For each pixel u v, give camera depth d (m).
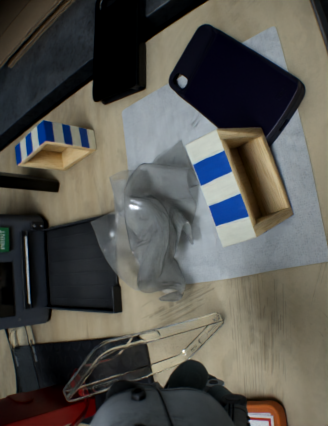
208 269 0.383
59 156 0.557
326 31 0.310
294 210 0.321
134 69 0.443
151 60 0.448
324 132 0.304
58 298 0.565
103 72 0.484
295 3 0.319
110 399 0.148
